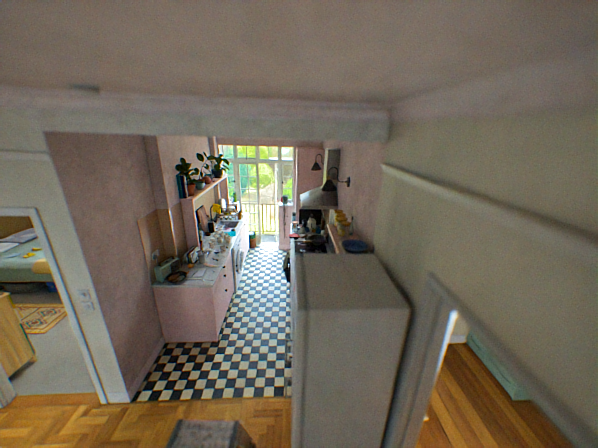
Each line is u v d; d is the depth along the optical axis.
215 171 4.622
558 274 0.610
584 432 0.548
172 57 0.634
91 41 0.534
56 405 2.483
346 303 1.266
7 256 3.991
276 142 4.955
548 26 0.388
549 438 2.352
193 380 2.760
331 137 1.651
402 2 0.328
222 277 3.453
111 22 0.428
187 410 2.469
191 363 2.955
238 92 1.226
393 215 1.570
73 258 1.946
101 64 0.742
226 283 3.679
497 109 0.774
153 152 2.769
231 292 4.008
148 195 2.817
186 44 0.528
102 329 2.201
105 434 2.265
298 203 4.803
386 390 1.445
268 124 1.601
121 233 2.374
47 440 2.213
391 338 1.303
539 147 0.659
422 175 1.233
